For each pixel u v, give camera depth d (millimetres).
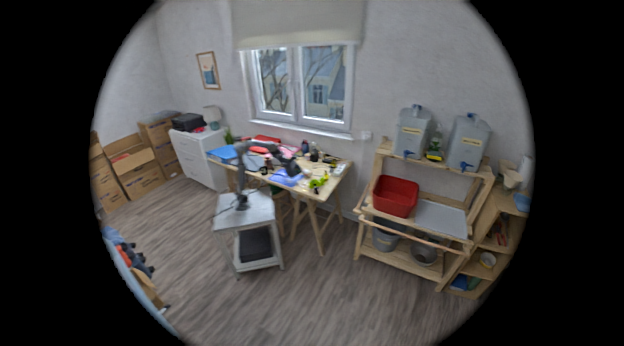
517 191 1034
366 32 1251
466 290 1276
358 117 1560
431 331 1121
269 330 1212
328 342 1142
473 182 1282
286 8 1389
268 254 1550
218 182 2511
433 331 1118
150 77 2552
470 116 1080
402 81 1282
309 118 1879
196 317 1253
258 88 2064
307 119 1895
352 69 1474
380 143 1565
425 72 1186
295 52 1642
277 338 1168
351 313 1303
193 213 2231
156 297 1235
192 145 2281
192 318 1241
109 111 2165
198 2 1823
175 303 1325
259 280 1542
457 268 1251
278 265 1663
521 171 1010
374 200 1333
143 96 2537
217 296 1411
